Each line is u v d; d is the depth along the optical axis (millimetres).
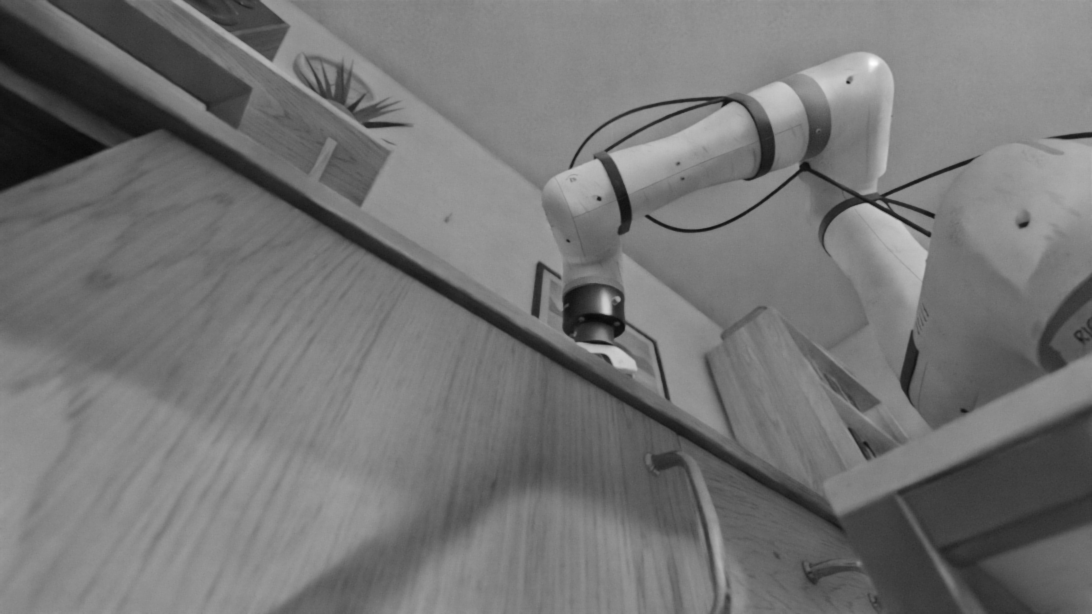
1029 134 1767
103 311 179
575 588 242
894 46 1592
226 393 191
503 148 1835
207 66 759
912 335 438
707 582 315
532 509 258
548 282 1412
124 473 152
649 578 282
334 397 223
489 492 246
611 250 691
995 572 230
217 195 254
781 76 1660
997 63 1616
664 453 354
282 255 258
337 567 176
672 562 305
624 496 317
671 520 334
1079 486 142
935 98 1694
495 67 1654
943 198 360
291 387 211
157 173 237
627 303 1759
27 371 151
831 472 1241
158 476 158
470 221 1365
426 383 267
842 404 1547
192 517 157
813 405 1392
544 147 1831
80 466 145
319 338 239
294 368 219
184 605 141
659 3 1528
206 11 786
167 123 259
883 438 1661
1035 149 313
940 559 161
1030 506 148
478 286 346
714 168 619
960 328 357
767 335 1692
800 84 602
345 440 212
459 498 232
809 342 1845
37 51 236
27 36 231
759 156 613
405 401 249
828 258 2130
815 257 2128
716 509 384
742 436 1544
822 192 708
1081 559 222
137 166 231
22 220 179
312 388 218
